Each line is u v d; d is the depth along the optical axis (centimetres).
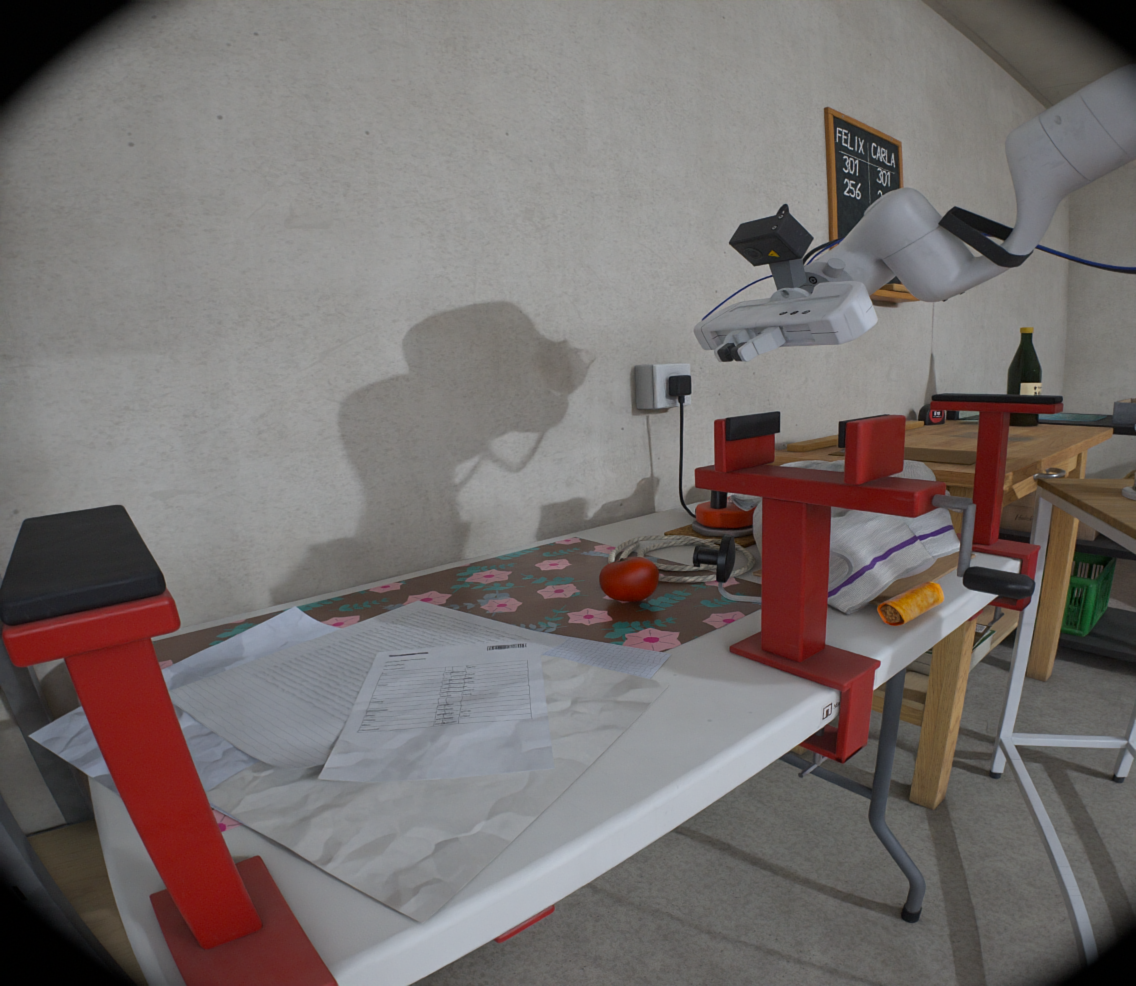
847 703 49.4
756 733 43.9
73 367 59.1
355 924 28.0
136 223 60.1
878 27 142.1
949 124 172.4
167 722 23.1
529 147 87.8
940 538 67.6
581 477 103.9
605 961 91.5
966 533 41.5
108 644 16.6
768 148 121.0
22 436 57.1
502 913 30.6
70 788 61.9
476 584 78.0
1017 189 51.6
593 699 49.3
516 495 96.3
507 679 52.8
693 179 109.2
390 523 84.2
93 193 56.9
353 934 27.3
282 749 43.0
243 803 37.1
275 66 64.9
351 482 79.9
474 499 91.7
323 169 71.0
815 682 50.4
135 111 57.4
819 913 98.4
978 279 59.7
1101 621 186.3
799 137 126.9
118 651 21.8
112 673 21.7
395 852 33.1
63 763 61.3
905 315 167.1
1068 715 150.4
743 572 77.2
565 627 63.7
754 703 47.7
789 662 52.6
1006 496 116.3
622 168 98.9
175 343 64.8
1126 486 103.3
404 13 72.5
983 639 133.9
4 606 14.9
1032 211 52.3
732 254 118.8
